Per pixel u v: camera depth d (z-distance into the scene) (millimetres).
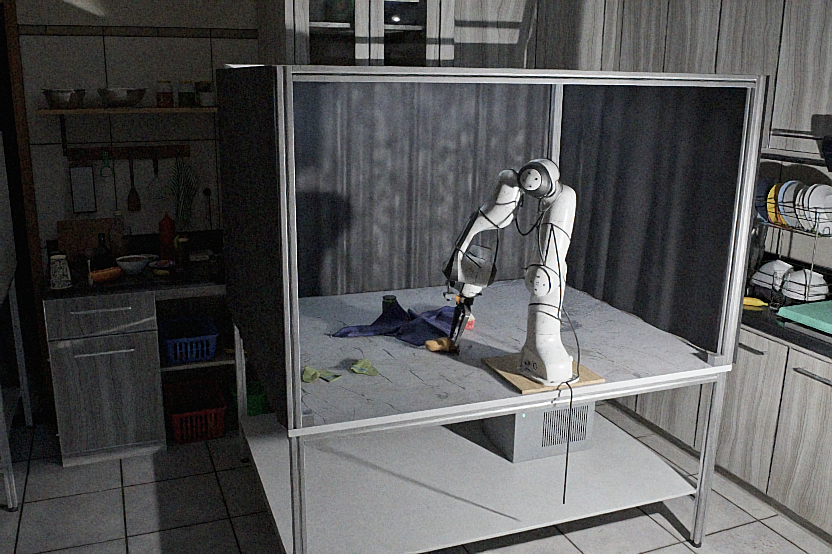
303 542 2277
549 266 2424
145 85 3665
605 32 4145
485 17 3863
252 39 3800
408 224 3557
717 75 2373
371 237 3506
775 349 3003
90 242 3673
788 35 3117
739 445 3224
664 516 3092
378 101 3362
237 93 2528
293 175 1990
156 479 3337
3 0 3347
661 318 3052
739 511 3128
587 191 3500
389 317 3050
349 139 3361
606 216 3369
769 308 3197
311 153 3320
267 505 2791
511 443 3047
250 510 3109
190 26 3677
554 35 4033
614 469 3005
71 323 3250
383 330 2974
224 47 3760
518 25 3942
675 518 3078
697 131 2780
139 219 3804
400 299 3446
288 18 3242
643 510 3136
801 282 3232
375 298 3458
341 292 3517
